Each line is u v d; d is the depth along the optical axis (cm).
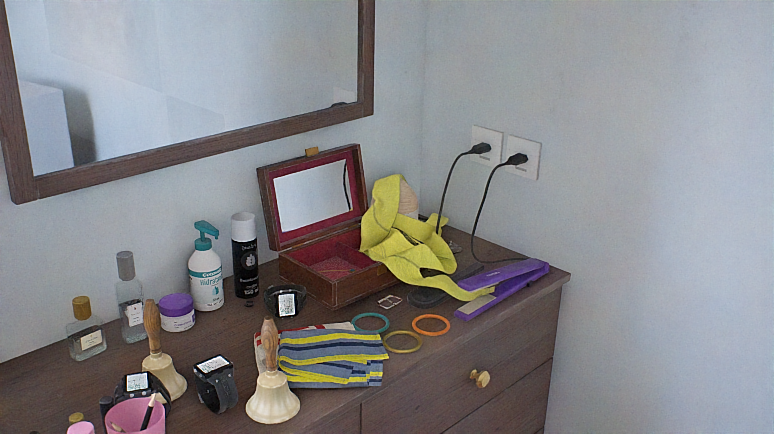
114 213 136.0
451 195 188.2
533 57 161.1
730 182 139.1
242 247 145.6
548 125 163.1
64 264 132.1
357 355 131.1
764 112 131.7
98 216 134.0
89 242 134.2
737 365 147.7
